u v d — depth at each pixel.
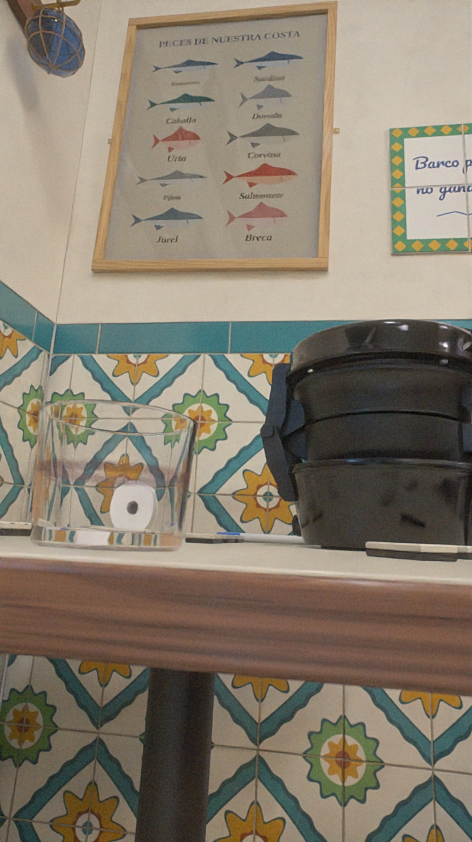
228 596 0.137
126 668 0.914
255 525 0.942
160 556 0.174
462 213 1.024
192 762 0.426
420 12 1.160
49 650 0.142
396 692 0.845
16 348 0.963
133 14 1.279
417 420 0.411
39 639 0.142
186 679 0.438
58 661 0.933
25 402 0.994
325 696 0.858
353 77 1.145
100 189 1.168
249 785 0.843
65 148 1.131
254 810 0.835
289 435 0.502
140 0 1.287
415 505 0.388
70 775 0.885
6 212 0.928
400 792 0.812
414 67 1.128
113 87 1.234
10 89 0.937
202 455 0.987
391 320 0.416
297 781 0.835
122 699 0.902
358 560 0.221
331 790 0.825
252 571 0.140
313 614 0.133
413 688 0.126
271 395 0.505
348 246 1.048
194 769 0.427
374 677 0.127
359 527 0.398
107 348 1.070
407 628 0.129
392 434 0.411
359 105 1.125
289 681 0.871
